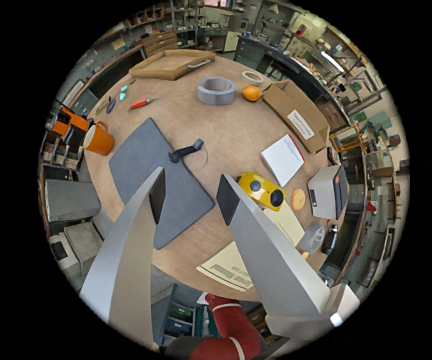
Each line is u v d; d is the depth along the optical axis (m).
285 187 0.249
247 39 0.491
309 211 0.257
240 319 0.115
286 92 0.286
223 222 0.217
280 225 0.229
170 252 0.189
